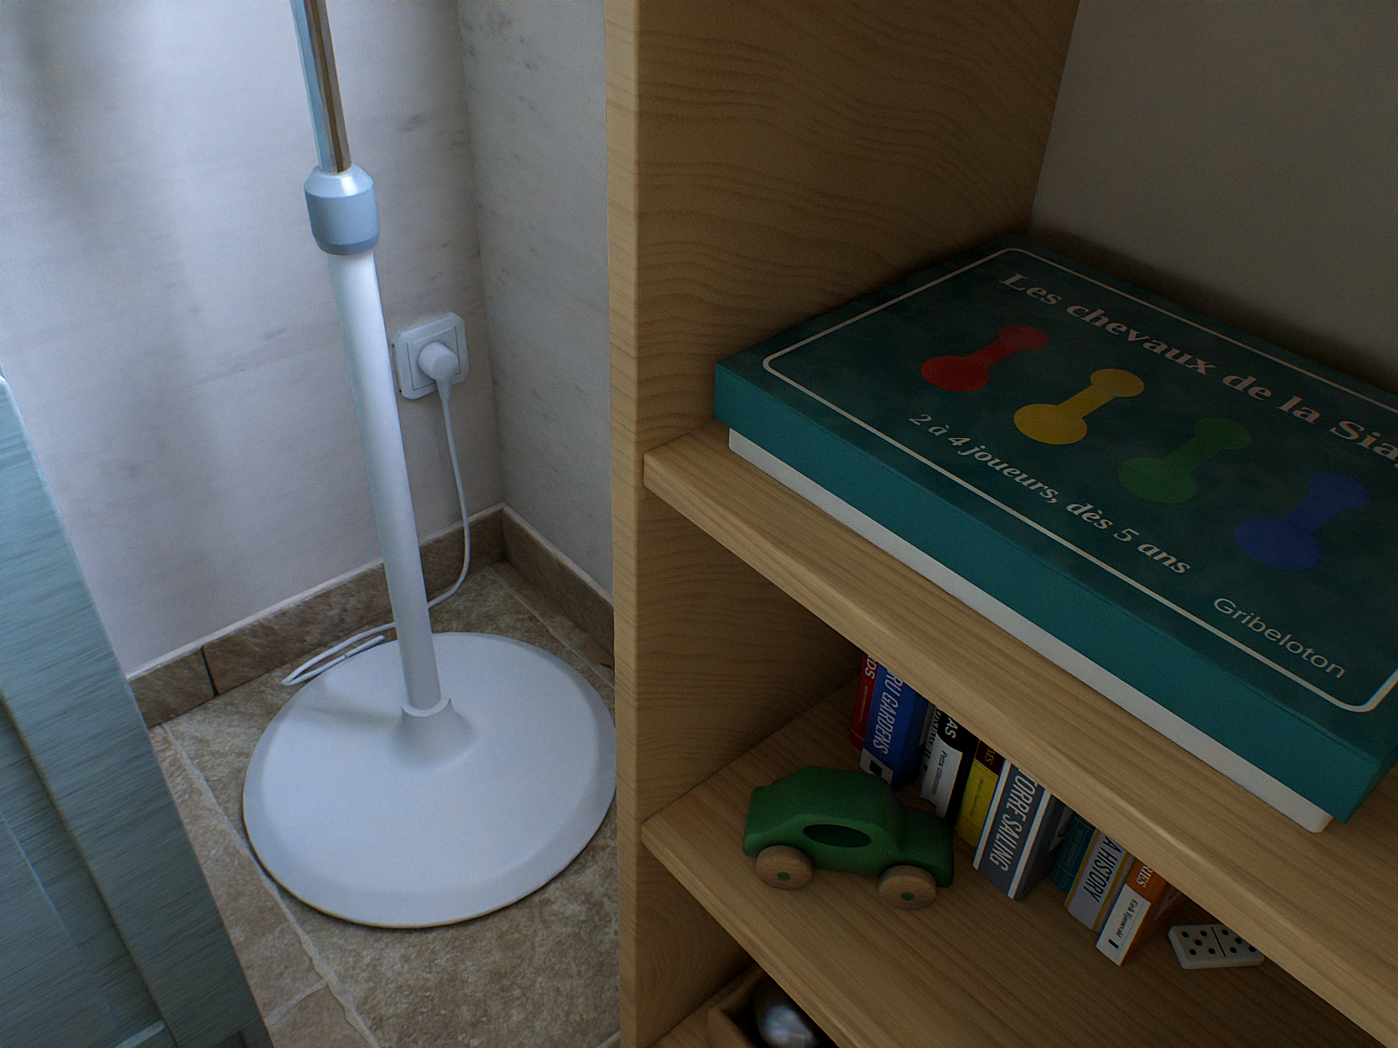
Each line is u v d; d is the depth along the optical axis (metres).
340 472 1.263
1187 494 0.455
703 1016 0.941
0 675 0.615
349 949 1.063
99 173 0.948
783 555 0.491
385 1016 1.015
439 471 1.357
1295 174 0.549
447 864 1.097
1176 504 0.450
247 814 1.153
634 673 0.637
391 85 1.077
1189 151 0.583
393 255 1.170
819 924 0.674
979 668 0.443
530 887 1.102
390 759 1.171
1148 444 0.481
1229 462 0.473
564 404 1.232
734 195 0.499
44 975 0.745
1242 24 0.540
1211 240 0.593
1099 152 0.621
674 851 0.709
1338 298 0.556
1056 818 0.651
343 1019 1.011
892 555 0.491
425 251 1.193
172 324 1.053
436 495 1.373
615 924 1.092
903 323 0.553
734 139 0.483
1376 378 0.558
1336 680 0.379
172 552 1.173
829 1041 0.871
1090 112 0.616
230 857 1.133
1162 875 0.394
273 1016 1.012
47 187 0.927
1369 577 0.420
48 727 0.651
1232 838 0.386
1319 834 0.388
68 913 0.739
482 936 1.078
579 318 1.139
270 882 1.115
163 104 0.954
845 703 0.808
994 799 0.665
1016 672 0.442
